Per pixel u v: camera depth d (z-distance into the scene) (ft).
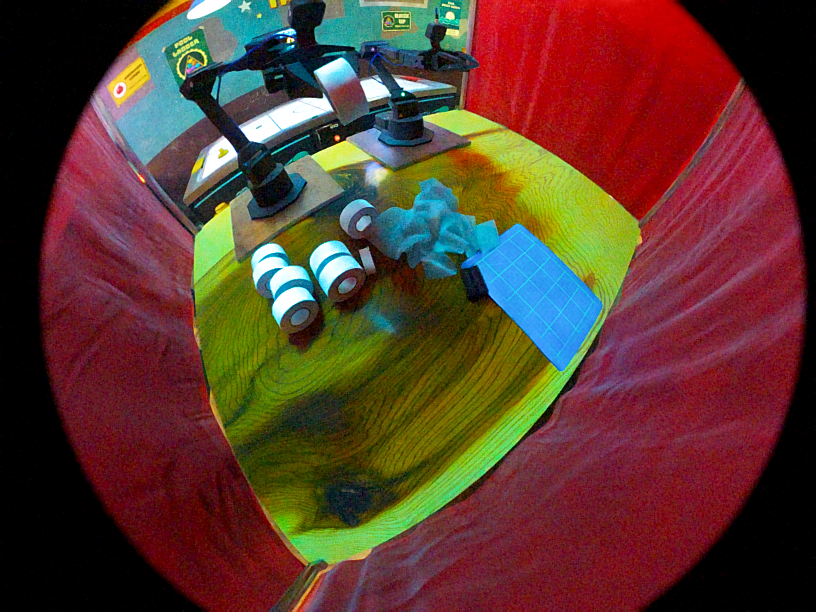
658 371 0.500
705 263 0.460
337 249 1.206
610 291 1.388
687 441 0.197
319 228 1.611
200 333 1.170
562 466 0.549
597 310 1.305
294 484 0.804
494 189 1.858
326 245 1.199
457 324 1.271
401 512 0.781
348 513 0.758
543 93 1.839
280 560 0.448
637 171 1.537
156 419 0.450
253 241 1.504
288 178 1.673
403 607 0.225
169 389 0.658
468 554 0.404
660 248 1.029
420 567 0.415
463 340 1.228
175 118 2.560
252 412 0.973
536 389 1.090
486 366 1.159
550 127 2.135
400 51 1.305
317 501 0.773
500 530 0.465
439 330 1.254
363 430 0.992
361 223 1.532
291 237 1.575
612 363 0.854
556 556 0.227
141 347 0.555
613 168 1.804
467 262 1.460
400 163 1.944
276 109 4.220
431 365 1.163
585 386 0.962
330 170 2.009
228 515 0.449
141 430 0.318
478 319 1.286
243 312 1.270
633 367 0.680
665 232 1.071
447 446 0.963
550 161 2.249
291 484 0.801
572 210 1.801
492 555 0.361
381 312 1.299
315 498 0.780
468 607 0.169
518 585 0.196
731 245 0.296
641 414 0.443
